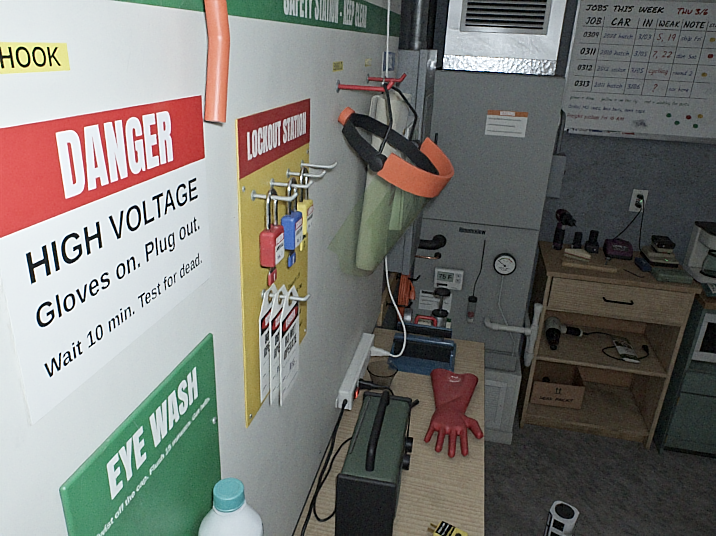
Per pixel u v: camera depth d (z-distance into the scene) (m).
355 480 1.064
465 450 1.370
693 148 2.692
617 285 2.535
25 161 0.318
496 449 2.763
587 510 2.422
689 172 2.733
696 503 2.490
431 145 1.083
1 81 0.298
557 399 2.940
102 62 0.375
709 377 2.575
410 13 1.947
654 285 2.496
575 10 2.589
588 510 2.422
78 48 0.351
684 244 2.857
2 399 0.325
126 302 0.433
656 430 2.853
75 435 0.394
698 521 2.393
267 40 0.654
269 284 0.684
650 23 2.537
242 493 0.574
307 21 0.789
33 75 0.319
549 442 2.831
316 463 1.210
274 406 0.855
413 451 1.391
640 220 2.860
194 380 0.556
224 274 0.613
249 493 0.787
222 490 0.574
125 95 0.404
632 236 2.896
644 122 2.686
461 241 2.508
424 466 1.344
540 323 2.694
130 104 0.411
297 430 1.012
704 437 2.692
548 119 2.242
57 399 0.368
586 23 2.589
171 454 0.528
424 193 0.962
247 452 0.758
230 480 0.587
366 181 1.260
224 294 0.619
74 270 0.370
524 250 2.464
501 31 2.213
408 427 1.339
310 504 1.171
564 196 2.895
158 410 0.493
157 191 0.457
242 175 0.620
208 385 0.592
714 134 2.642
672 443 2.731
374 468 1.097
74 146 0.356
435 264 2.573
